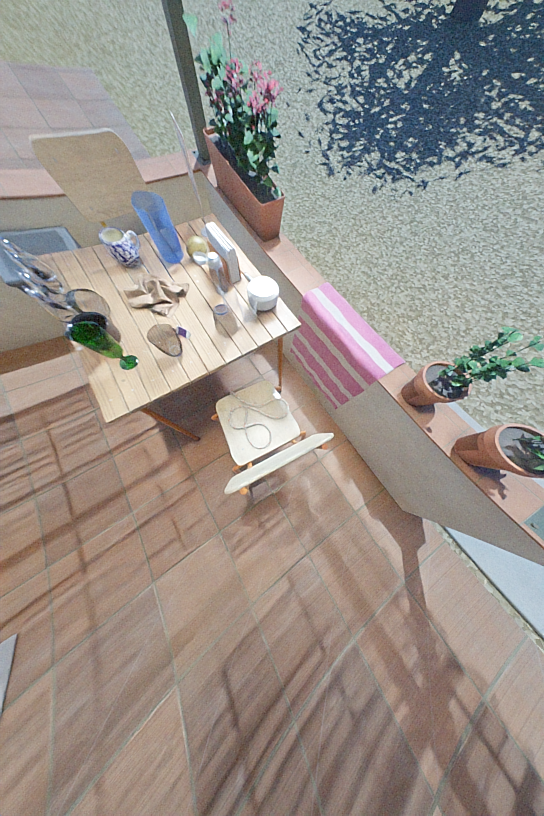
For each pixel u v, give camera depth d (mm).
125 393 602
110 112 2428
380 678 965
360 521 1158
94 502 1136
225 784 873
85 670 943
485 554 1139
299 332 1115
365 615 1022
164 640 966
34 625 985
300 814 867
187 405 1354
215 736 898
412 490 986
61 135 854
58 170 884
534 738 964
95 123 2347
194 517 1126
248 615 999
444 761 923
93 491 1154
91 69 2600
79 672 942
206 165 1202
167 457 1231
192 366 645
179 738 895
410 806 889
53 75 2491
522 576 1121
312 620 1004
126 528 1099
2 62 2441
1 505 1129
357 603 1034
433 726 942
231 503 1157
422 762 916
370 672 969
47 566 1048
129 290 700
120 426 1287
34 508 1124
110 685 930
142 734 898
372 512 1176
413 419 727
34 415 1291
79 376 1394
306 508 1165
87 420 1291
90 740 897
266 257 1031
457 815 896
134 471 1197
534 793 928
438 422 724
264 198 918
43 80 2447
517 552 695
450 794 905
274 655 963
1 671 927
